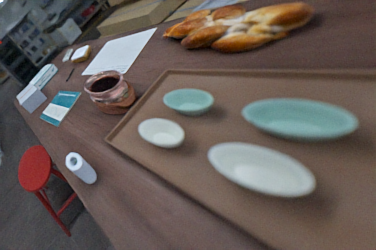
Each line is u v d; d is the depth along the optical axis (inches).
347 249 4.93
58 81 32.07
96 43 32.14
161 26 20.46
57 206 36.22
